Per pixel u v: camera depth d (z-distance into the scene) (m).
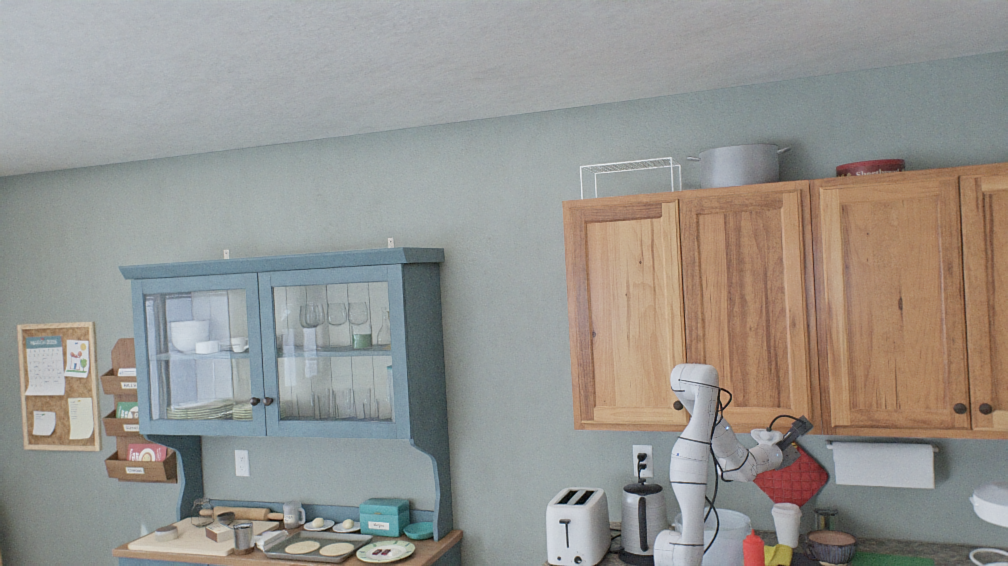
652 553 2.483
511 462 3.053
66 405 3.795
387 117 2.934
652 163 2.680
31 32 1.806
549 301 2.982
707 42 2.166
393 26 1.879
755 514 2.753
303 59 2.118
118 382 3.601
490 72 2.356
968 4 1.975
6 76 2.153
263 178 3.398
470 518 3.117
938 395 2.270
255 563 2.918
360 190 3.241
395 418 2.850
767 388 2.424
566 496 2.638
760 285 2.422
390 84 2.438
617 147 2.878
